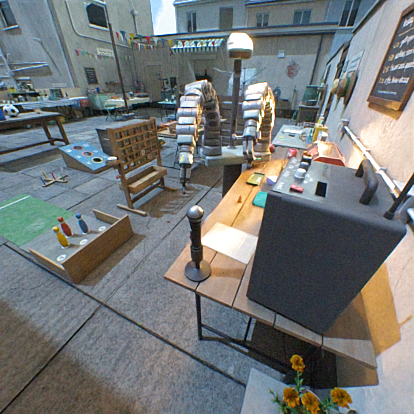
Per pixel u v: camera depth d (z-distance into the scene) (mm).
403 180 703
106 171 3292
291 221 404
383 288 659
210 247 832
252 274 557
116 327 1225
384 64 1149
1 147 4430
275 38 7126
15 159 3761
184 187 807
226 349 1134
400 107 821
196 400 944
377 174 490
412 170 665
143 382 1000
